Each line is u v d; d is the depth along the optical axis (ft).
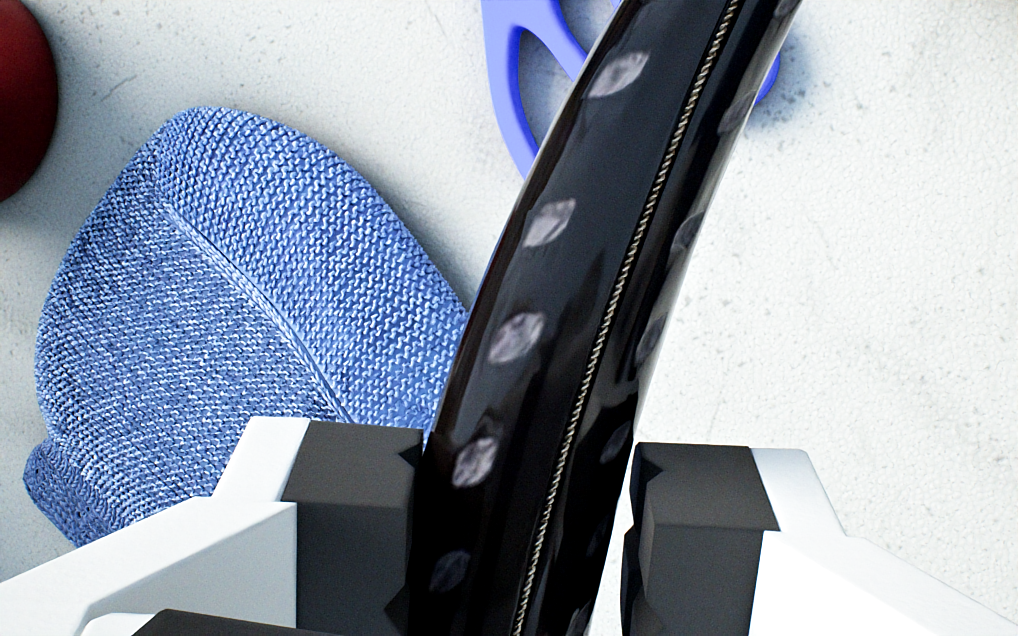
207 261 1.191
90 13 1.352
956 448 1.024
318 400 1.147
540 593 0.330
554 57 1.148
